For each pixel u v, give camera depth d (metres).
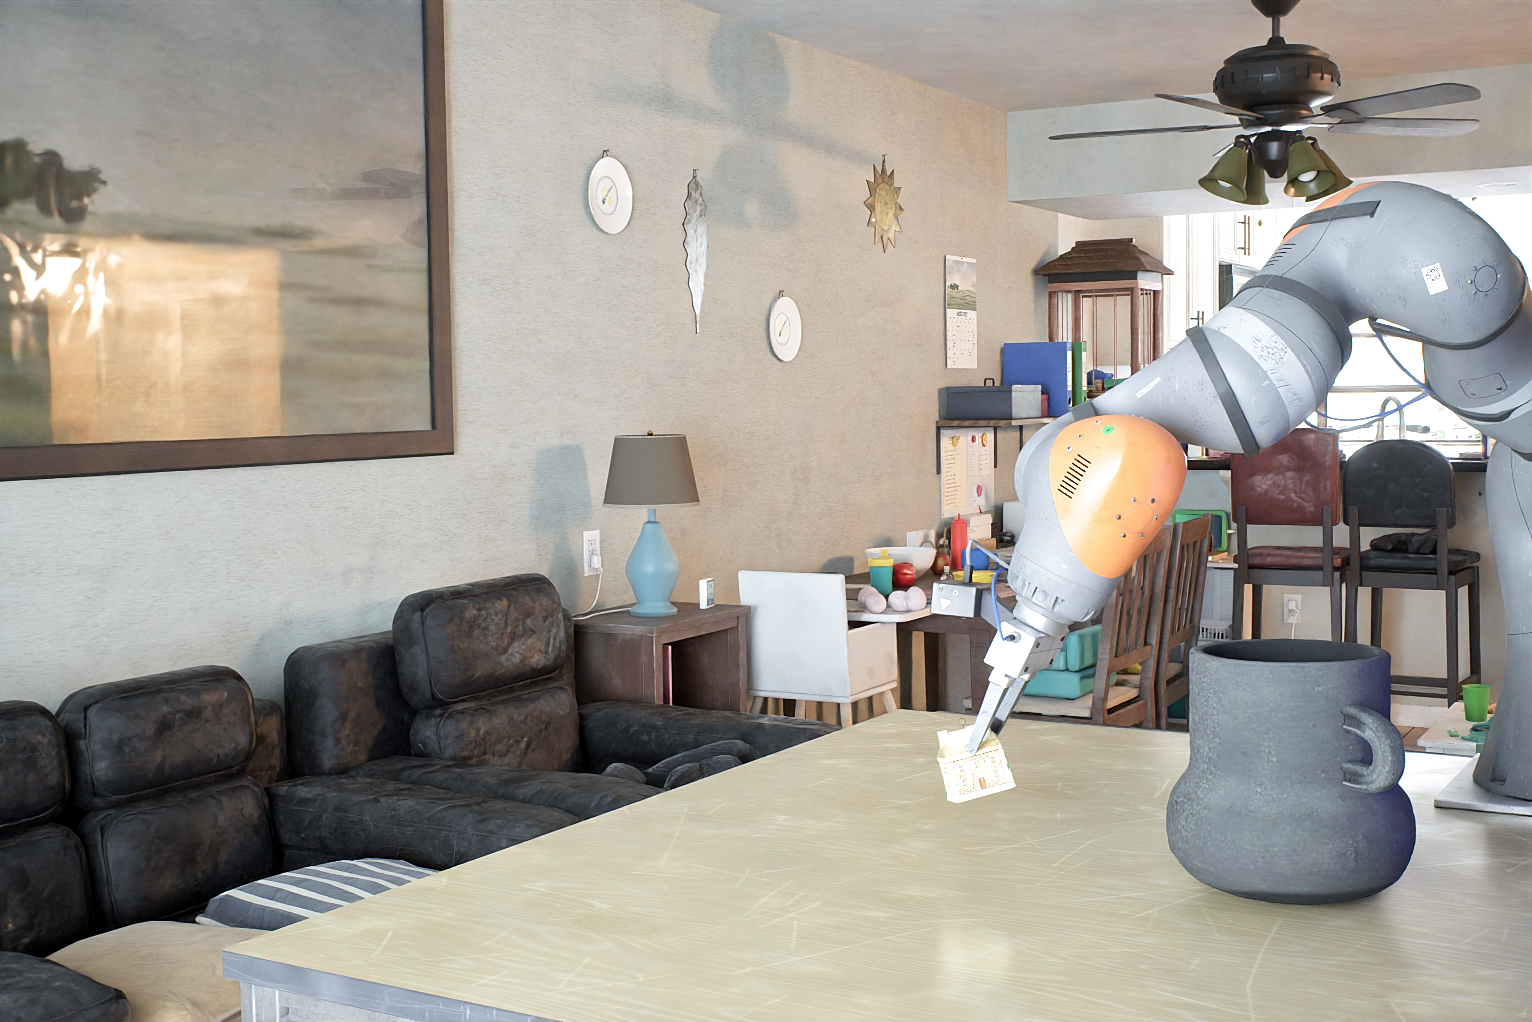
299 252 3.762
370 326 3.956
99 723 3.014
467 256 4.263
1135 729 2.464
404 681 3.726
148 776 3.065
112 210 3.338
